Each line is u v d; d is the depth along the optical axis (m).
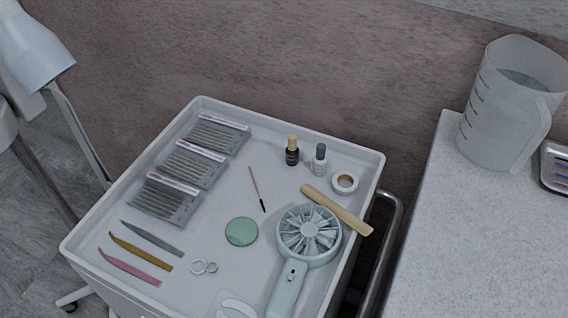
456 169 0.517
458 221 0.462
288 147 0.643
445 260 0.427
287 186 0.638
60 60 0.312
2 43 0.293
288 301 0.484
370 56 0.621
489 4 0.483
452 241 0.444
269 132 0.721
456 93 0.597
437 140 0.554
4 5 0.288
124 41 0.866
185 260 0.549
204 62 0.801
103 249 0.559
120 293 0.519
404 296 0.400
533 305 0.387
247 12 0.666
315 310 0.500
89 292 1.209
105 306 1.278
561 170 0.511
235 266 0.543
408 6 0.536
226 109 0.736
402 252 0.438
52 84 1.146
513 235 0.446
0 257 1.391
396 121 0.689
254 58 0.733
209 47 0.764
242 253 0.557
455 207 0.476
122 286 0.490
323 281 0.528
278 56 0.705
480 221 0.461
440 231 0.453
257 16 0.663
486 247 0.437
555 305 0.385
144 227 0.586
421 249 0.438
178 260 0.549
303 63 0.691
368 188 0.633
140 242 0.568
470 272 0.416
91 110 1.169
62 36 0.962
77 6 0.852
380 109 0.687
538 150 0.540
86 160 1.729
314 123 0.785
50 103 2.006
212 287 0.522
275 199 0.621
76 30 0.918
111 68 0.964
